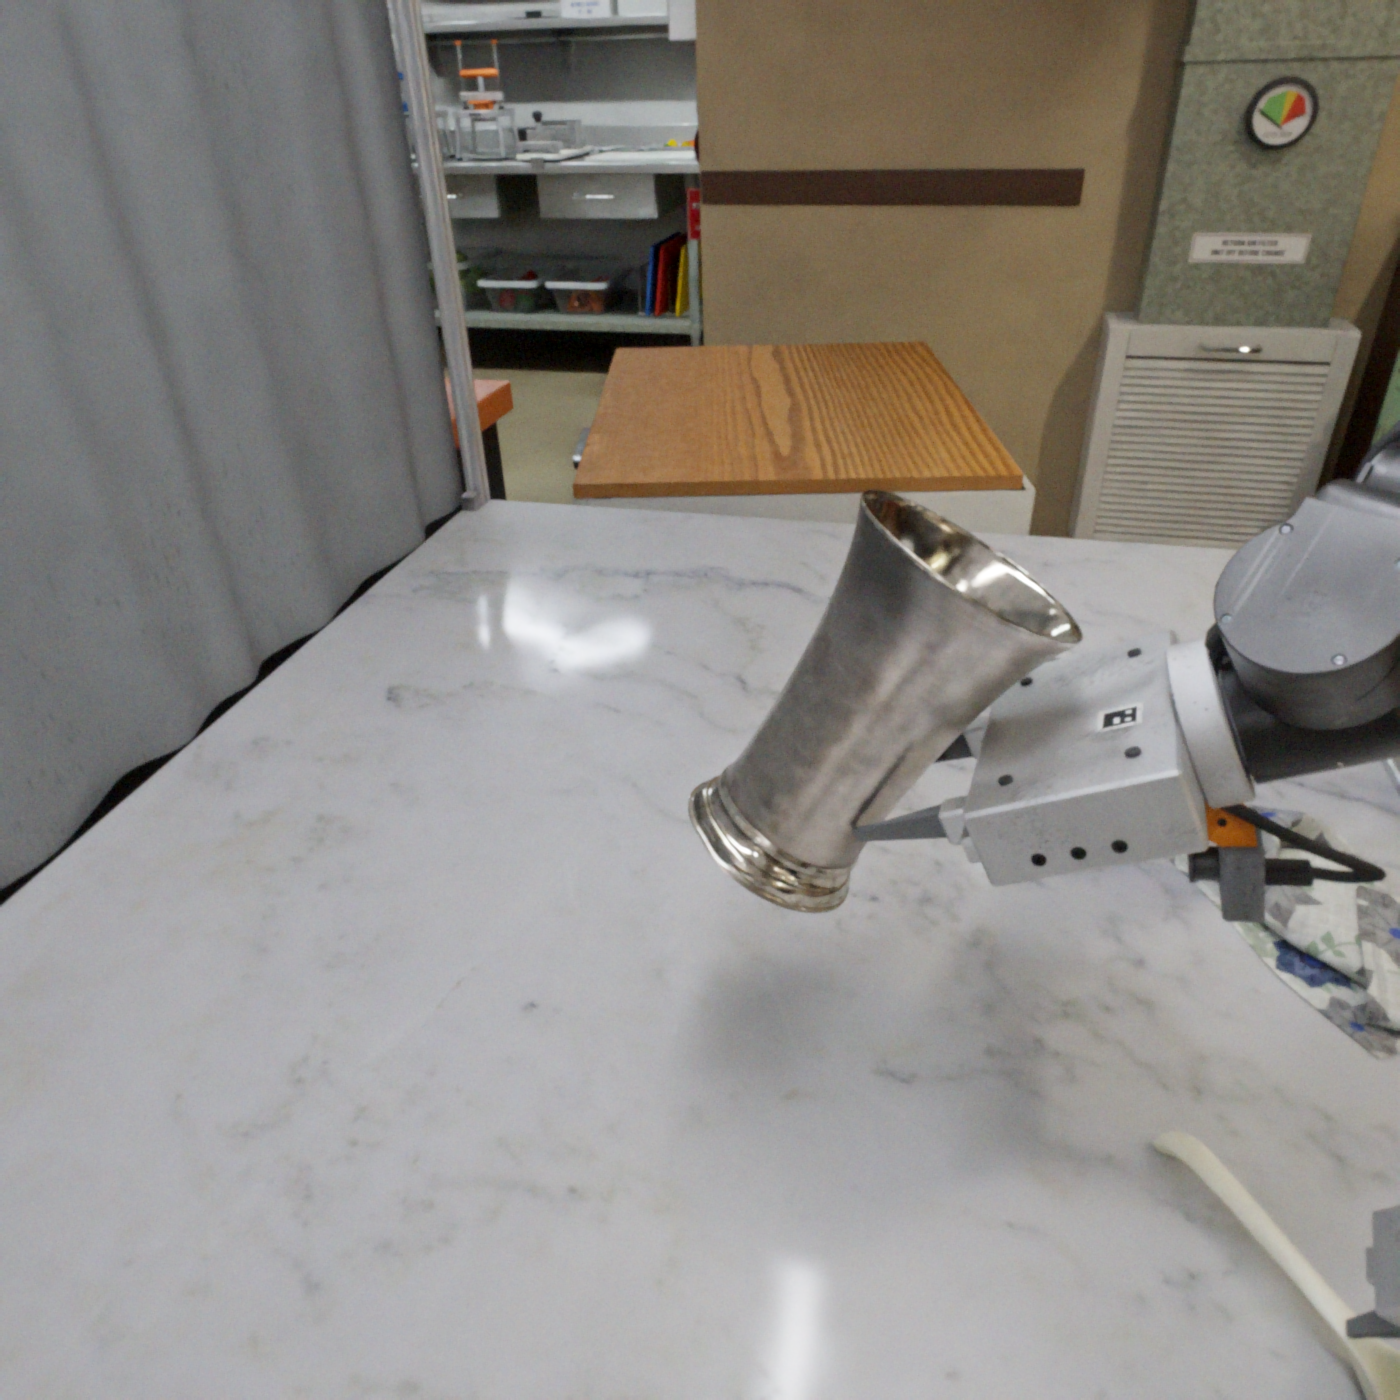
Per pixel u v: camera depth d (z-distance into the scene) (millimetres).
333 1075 544
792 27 2039
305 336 928
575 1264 456
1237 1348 419
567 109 4905
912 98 2050
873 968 597
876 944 613
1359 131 1815
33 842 688
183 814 738
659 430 1608
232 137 811
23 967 616
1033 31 1946
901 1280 446
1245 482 2134
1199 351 2027
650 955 610
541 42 4785
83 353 695
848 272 2245
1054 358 2231
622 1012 575
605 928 630
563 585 1041
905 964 599
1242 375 2034
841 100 2082
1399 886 618
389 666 911
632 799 739
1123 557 1061
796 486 1415
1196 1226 463
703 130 2173
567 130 4927
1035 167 2058
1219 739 388
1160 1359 416
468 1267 456
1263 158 1869
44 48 637
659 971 600
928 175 2105
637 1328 432
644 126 4835
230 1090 538
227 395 834
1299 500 2122
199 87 765
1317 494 351
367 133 985
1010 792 404
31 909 659
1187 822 373
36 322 649
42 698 693
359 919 643
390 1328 435
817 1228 466
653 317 4786
